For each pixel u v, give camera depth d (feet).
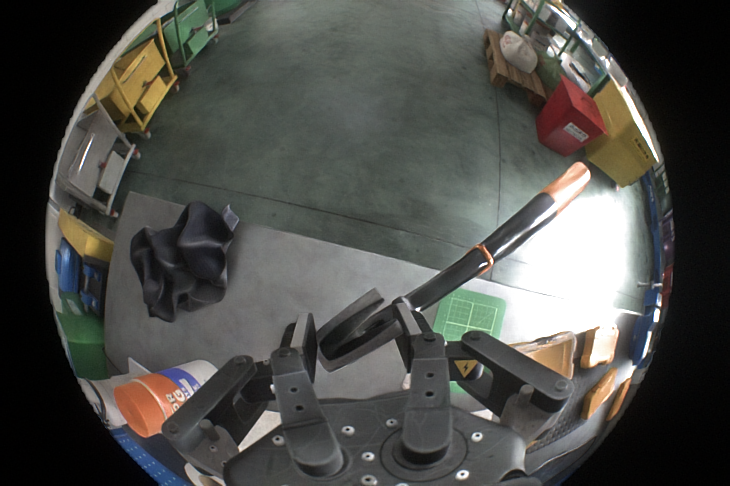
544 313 1.455
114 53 2.382
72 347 0.777
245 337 1.370
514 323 1.439
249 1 5.684
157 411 0.624
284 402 0.226
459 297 1.453
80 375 0.731
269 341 1.374
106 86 3.054
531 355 1.276
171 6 3.533
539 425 0.173
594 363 1.238
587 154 4.577
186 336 1.343
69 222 1.497
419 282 1.473
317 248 1.489
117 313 1.319
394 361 1.379
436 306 1.449
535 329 1.433
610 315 1.458
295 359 0.328
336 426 0.215
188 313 1.374
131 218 1.474
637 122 2.251
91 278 1.843
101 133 2.801
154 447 1.063
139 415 0.512
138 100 3.616
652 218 4.774
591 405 1.153
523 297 1.474
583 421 1.225
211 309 1.390
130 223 1.466
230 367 0.303
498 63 4.937
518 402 0.213
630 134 2.725
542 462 1.160
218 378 0.277
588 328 1.435
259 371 0.324
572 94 3.371
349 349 0.446
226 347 1.350
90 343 1.173
